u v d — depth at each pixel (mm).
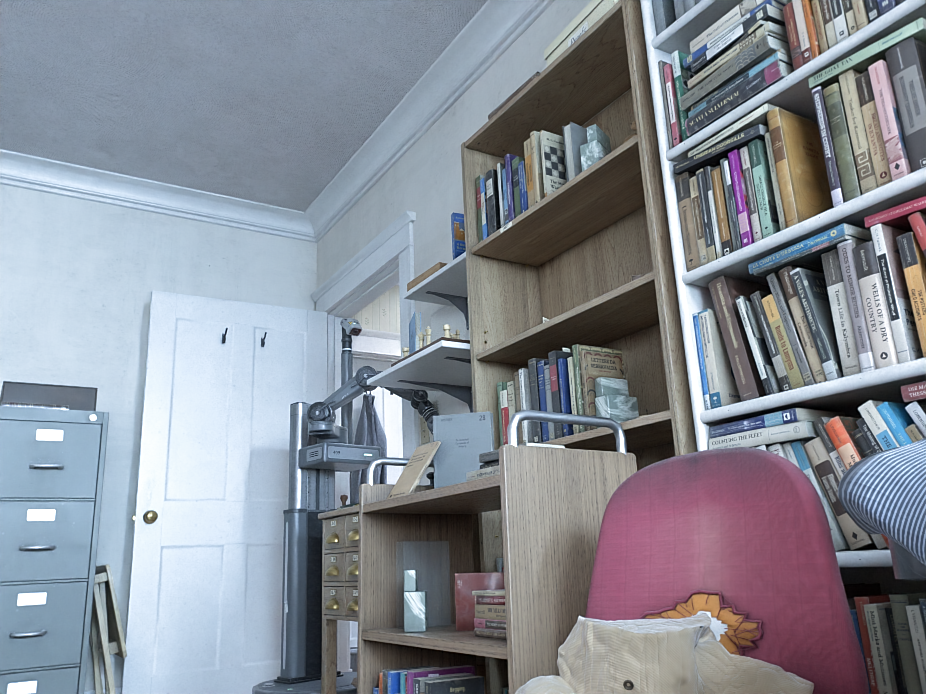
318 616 3071
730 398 1547
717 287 1576
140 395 3849
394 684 1800
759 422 1440
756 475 1133
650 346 2070
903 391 1219
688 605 1151
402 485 2005
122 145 3703
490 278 2442
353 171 3993
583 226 2262
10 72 3145
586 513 1522
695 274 1598
